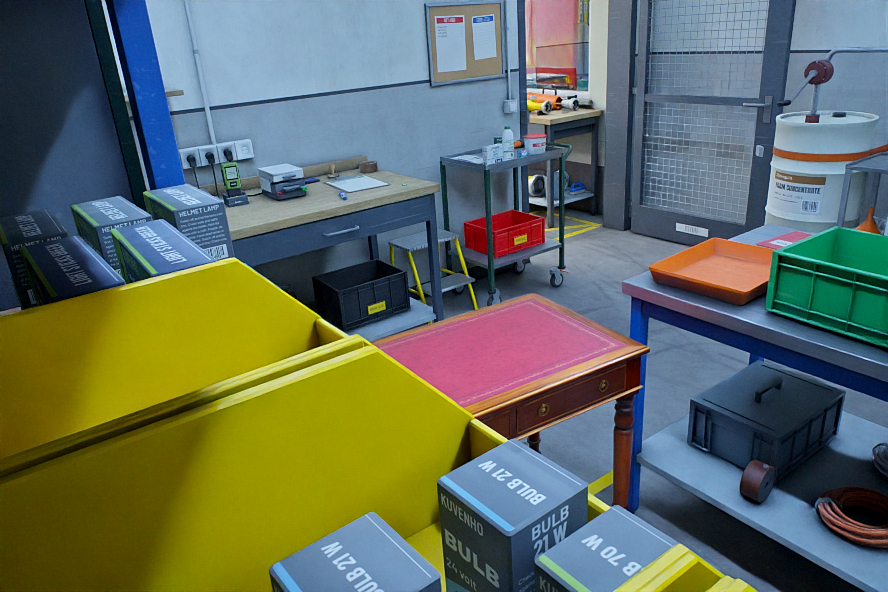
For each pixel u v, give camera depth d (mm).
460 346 1940
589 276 4407
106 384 435
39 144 771
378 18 3557
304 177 3516
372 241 3819
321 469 319
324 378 306
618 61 4856
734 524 2222
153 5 2917
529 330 2009
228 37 3136
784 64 3952
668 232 4928
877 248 1723
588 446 2676
